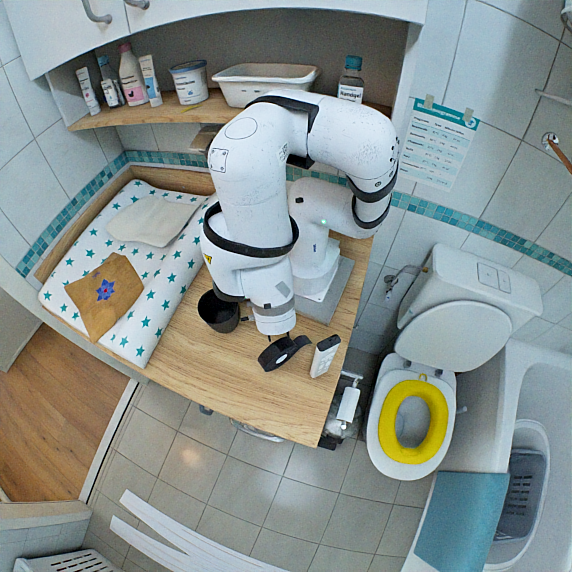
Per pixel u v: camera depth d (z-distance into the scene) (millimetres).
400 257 839
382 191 298
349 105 237
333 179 696
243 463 1195
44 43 264
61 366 1427
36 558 431
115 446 1191
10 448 1038
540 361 849
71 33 255
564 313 688
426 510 941
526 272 655
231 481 1140
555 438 835
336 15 340
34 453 1068
